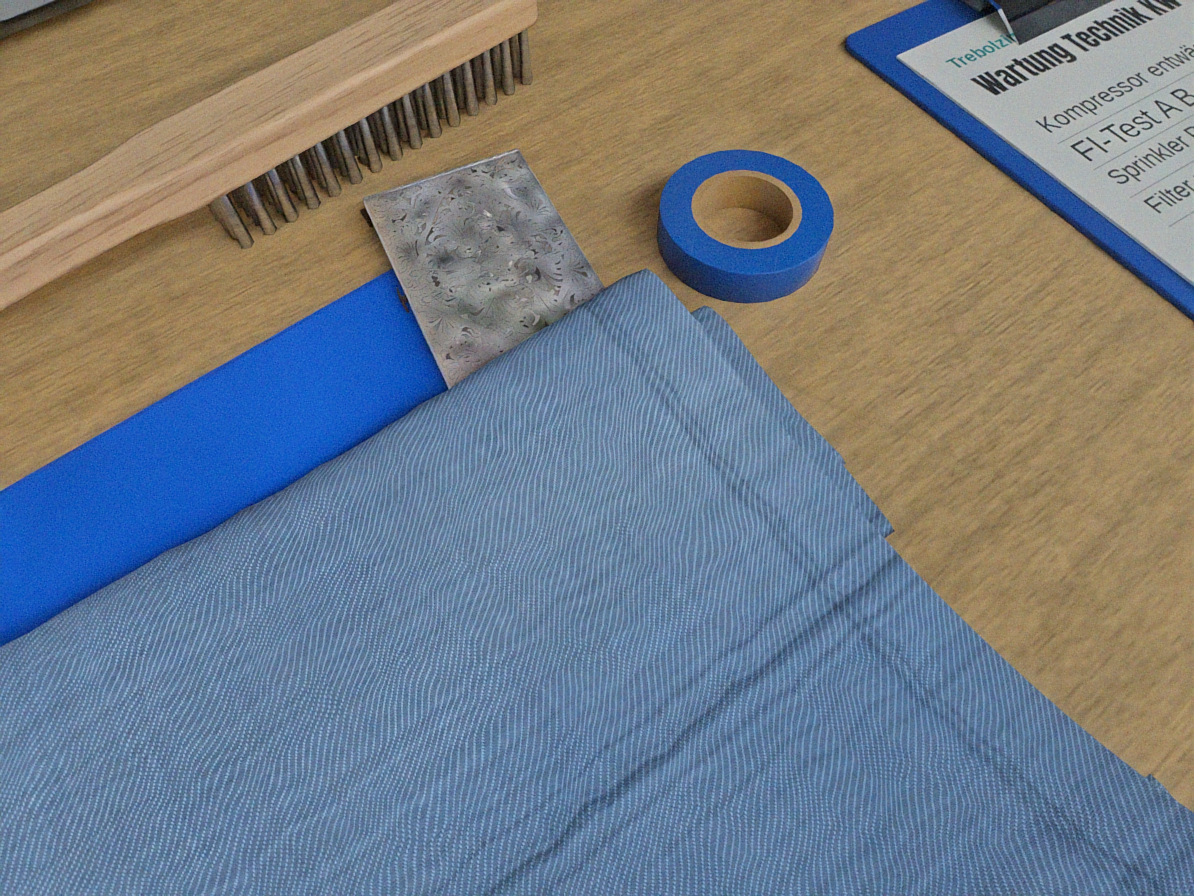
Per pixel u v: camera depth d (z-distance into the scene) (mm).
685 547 219
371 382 255
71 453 243
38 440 249
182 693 197
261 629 205
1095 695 208
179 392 254
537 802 190
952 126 315
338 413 249
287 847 183
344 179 306
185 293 279
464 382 241
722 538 221
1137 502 236
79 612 206
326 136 277
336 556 214
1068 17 346
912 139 315
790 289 272
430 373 257
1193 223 286
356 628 206
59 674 197
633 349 242
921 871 181
